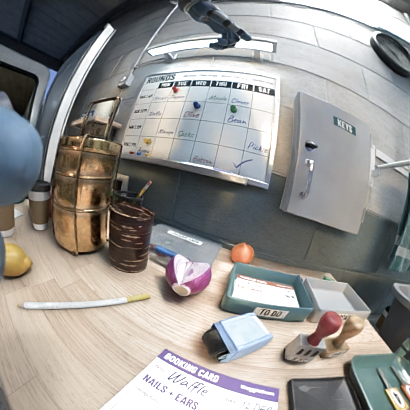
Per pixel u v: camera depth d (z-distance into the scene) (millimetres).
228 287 209
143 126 506
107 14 534
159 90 478
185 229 491
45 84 671
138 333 116
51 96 541
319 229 348
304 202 301
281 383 52
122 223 212
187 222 486
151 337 116
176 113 461
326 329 67
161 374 68
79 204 199
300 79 315
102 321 111
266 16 280
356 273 275
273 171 395
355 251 286
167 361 86
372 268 241
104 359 64
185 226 492
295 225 377
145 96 501
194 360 94
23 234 158
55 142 501
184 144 458
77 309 108
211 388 57
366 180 217
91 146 189
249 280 272
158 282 231
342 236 312
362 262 267
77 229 203
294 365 70
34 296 80
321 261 342
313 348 69
